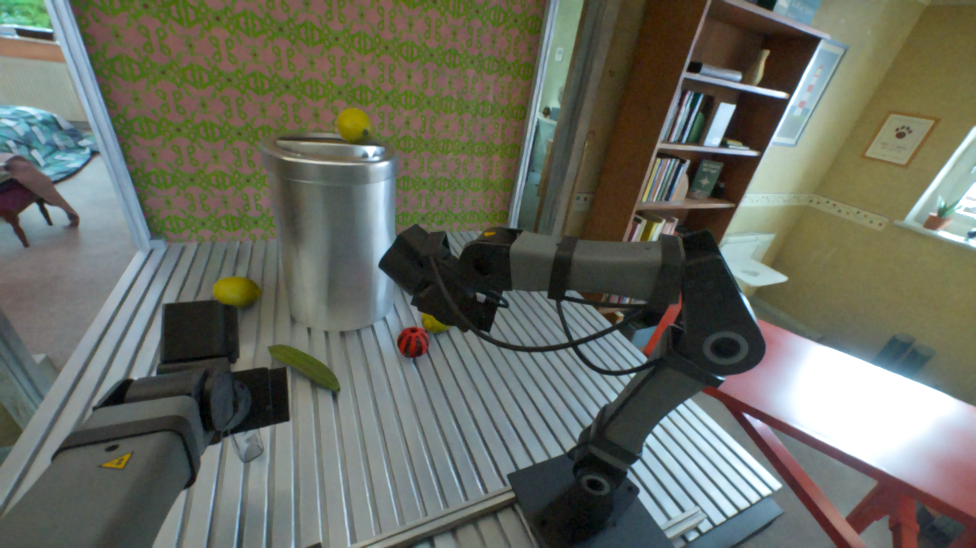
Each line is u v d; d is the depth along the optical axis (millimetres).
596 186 1854
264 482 569
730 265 2580
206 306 370
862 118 2575
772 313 3197
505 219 1524
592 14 1471
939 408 1276
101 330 769
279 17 925
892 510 1371
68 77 4159
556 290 391
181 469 246
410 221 1354
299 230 745
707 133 1700
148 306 848
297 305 853
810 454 1956
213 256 1057
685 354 386
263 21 917
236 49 923
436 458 645
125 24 826
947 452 1103
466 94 1207
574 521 559
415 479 621
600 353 959
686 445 753
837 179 2729
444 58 1126
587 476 494
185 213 1055
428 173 1290
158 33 854
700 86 1795
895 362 2558
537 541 558
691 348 366
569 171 1744
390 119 1151
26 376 1263
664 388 409
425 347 819
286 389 497
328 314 847
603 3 1431
